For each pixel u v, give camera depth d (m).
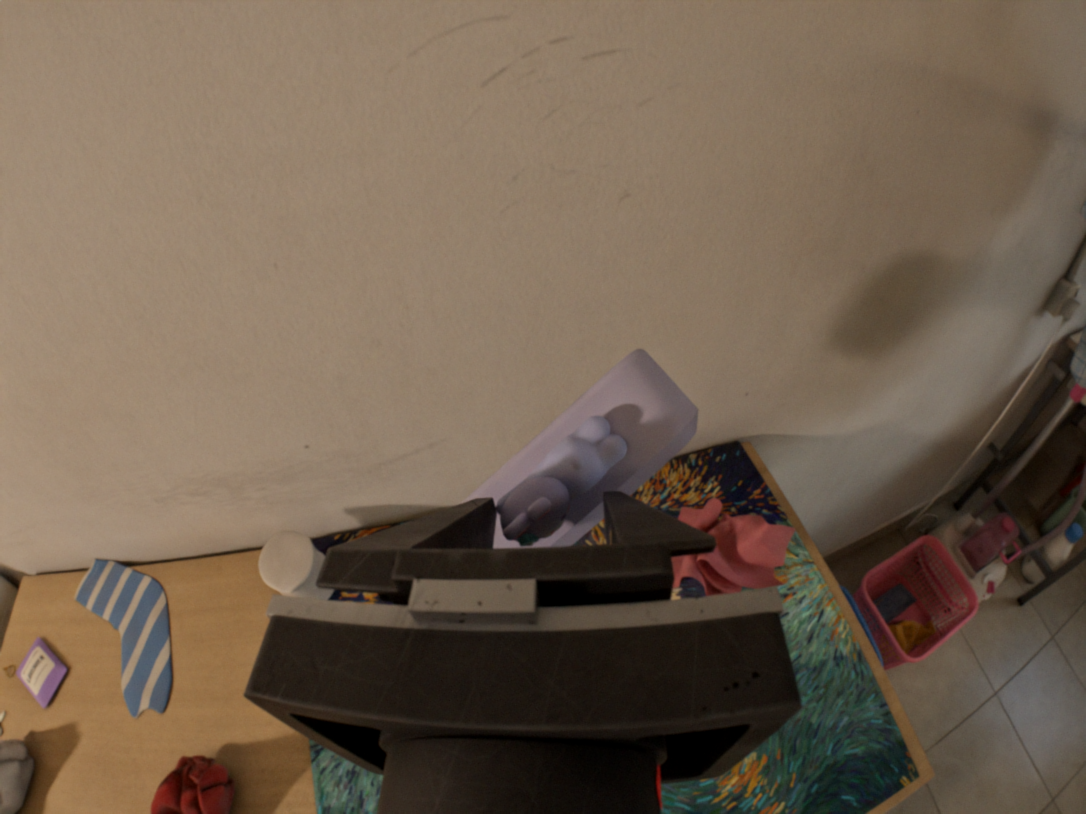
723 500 0.596
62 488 0.429
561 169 0.356
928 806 0.748
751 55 0.314
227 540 0.565
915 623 1.093
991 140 0.404
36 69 0.183
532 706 0.068
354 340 0.416
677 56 0.308
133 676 0.419
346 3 0.237
